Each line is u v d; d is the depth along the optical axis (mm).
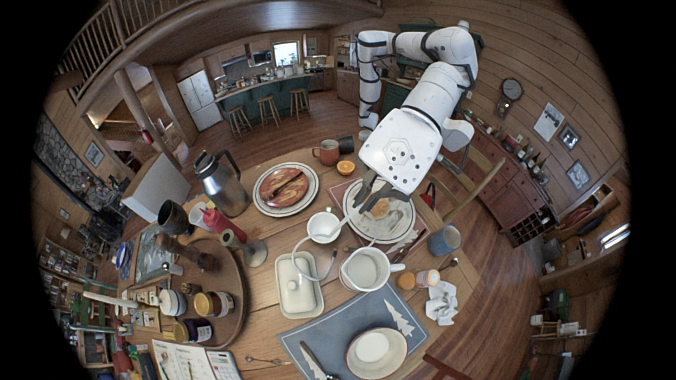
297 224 445
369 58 299
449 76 102
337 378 152
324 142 576
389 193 198
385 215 434
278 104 2502
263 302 288
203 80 1937
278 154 1884
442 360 378
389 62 1972
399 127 161
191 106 2197
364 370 151
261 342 212
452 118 1444
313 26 2256
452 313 200
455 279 295
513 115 594
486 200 1174
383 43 240
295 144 2025
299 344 219
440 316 217
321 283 333
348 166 559
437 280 252
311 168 564
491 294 606
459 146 137
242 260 358
